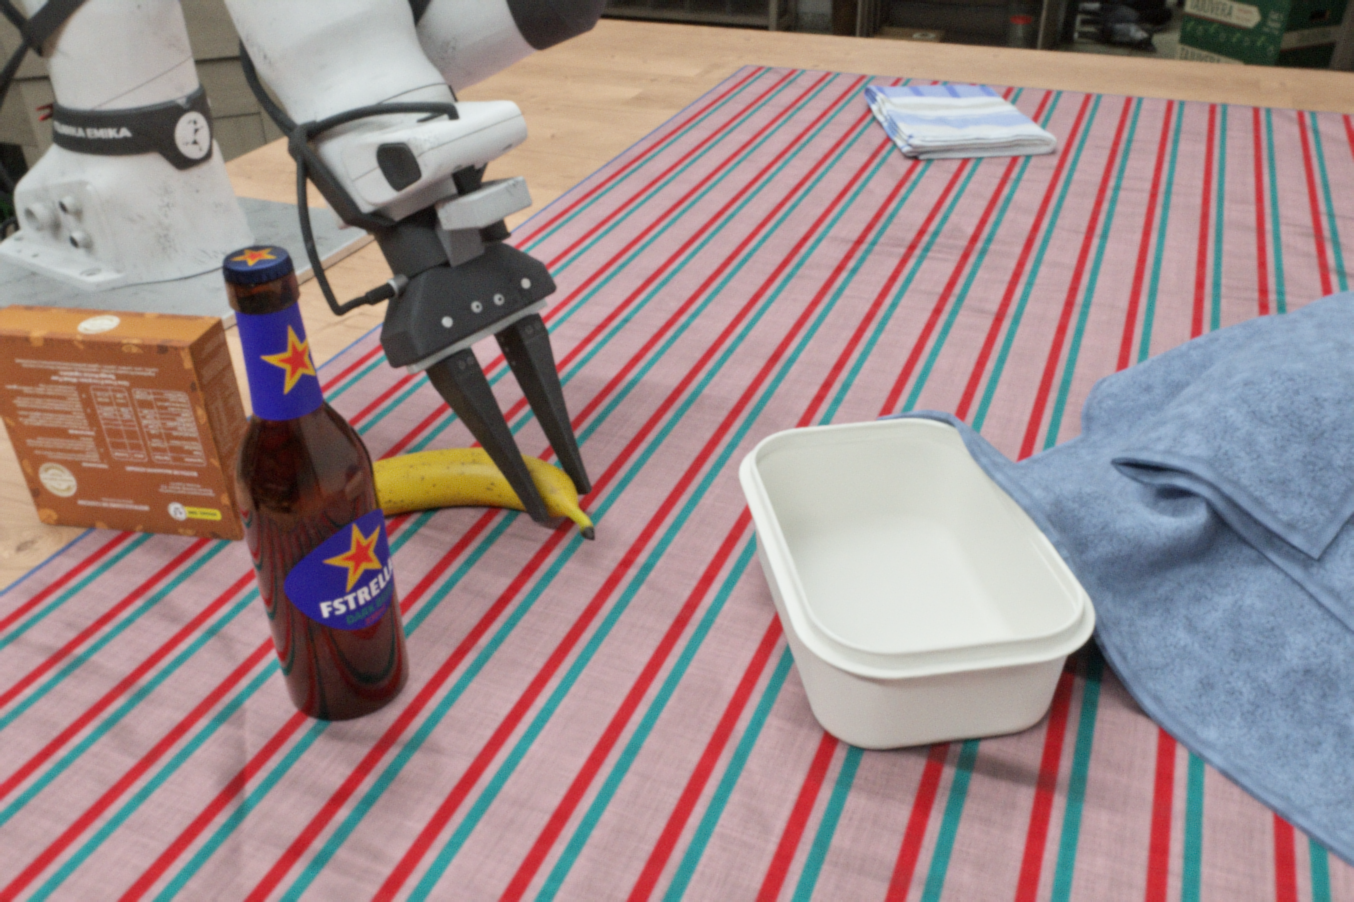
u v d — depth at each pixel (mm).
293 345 468
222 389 650
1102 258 1018
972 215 1112
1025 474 585
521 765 531
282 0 577
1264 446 559
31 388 647
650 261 1030
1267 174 1197
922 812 505
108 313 650
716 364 862
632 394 825
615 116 1420
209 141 983
